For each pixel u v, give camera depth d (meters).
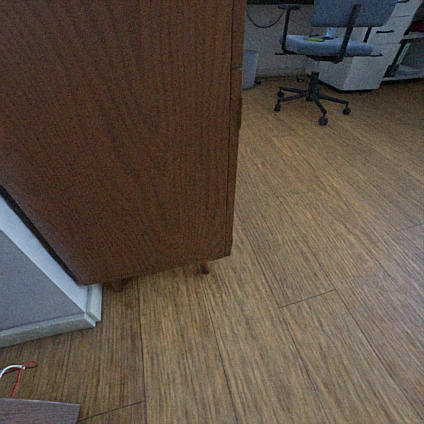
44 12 0.213
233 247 0.787
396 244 0.773
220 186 0.434
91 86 0.268
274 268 0.724
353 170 1.102
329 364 0.522
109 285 0.687
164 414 0.461
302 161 1.156
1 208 0.335
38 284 0.437
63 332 0.575
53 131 0.291
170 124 0.330
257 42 2.098
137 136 0.329
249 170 1.101
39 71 0.242
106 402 0.475
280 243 0.794
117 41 0.243
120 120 0.307
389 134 1.398
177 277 0.708
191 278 0.706
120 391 0.490
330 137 1.350
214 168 0.403
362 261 0.729
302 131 1.400
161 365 0.531
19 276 0.408
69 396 0.483
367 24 1.106
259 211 0.906
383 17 1.087
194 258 0.572
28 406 0.337
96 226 0.425
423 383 0.493
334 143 1.296
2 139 0.279
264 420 0.451
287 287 0.676
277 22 2.010
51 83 0.253
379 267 0.709
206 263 0.681
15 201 0.345
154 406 0.471
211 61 0.283
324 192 0.982
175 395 0.486
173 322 0.609
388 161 1.164
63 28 0.223
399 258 0.731
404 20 1.636
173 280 0.701
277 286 0.680
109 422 0.452
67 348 0.554
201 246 0.545
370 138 1.353
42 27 0.219
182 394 0.487
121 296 0.662
